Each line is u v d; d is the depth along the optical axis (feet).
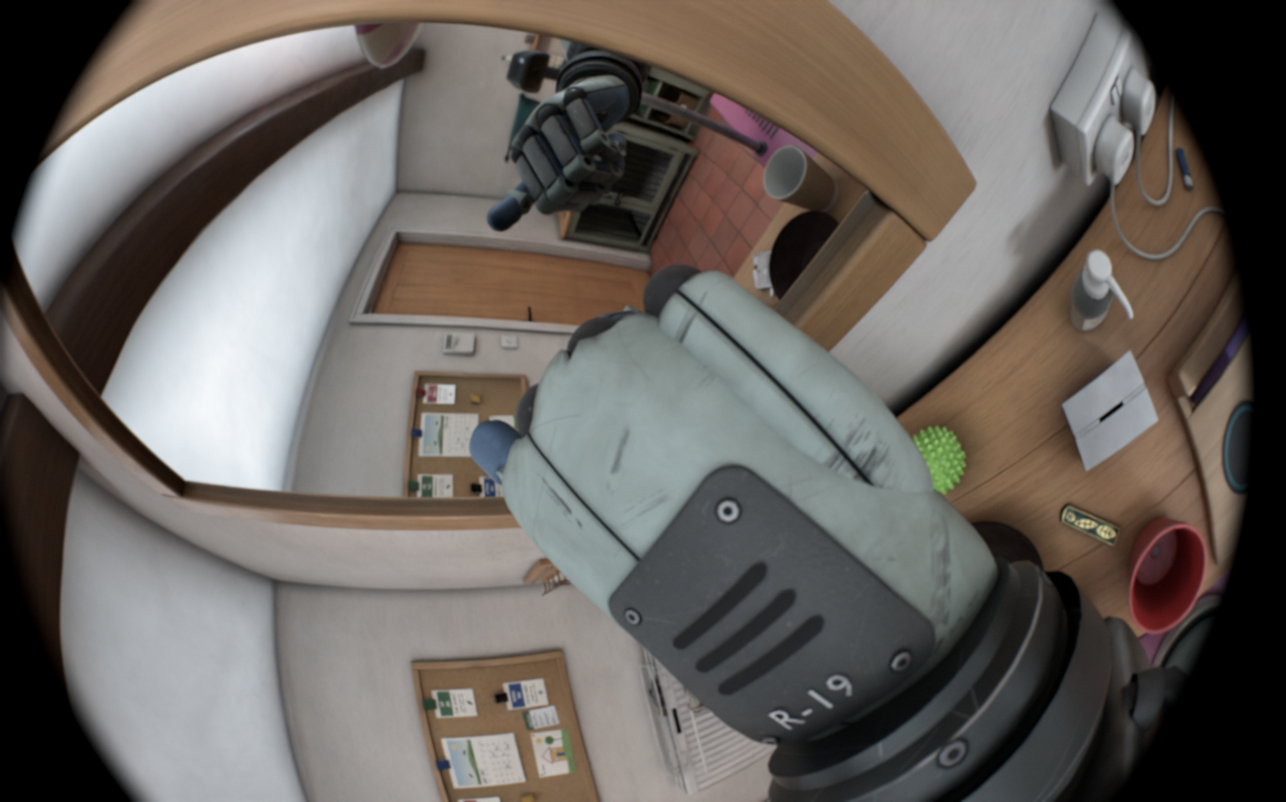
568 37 0.217
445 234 0.404
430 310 0.499
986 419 0.992
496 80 0.262
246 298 0.348
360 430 0.705
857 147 0.337
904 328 0.899
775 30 0.215
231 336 0.382
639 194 0.421
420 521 1.158
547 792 2.509
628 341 0.182
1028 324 0.792
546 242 0.456
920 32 0.213
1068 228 0.530
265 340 0.423
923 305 0.814
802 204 0.464
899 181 0.381
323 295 0.408
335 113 0.224
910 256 0.525
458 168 0.336
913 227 0.470
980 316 0.939
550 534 0.200
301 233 0.319
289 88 0.171
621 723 3.369
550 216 0.423
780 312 0.678
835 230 0.513
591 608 4.188
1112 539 0.355
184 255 0.232
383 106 0.243
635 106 0.320
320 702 2.192
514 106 0.293
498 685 3.199
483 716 2.905
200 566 1.443
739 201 0.451
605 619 4.157
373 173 0.302
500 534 1.783
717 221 0.476
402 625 3.221
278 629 2.430
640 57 0.244
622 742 3.208
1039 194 0.437
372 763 2.016
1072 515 0.558
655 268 0.533
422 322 0.513
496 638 3.570
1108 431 0.378
